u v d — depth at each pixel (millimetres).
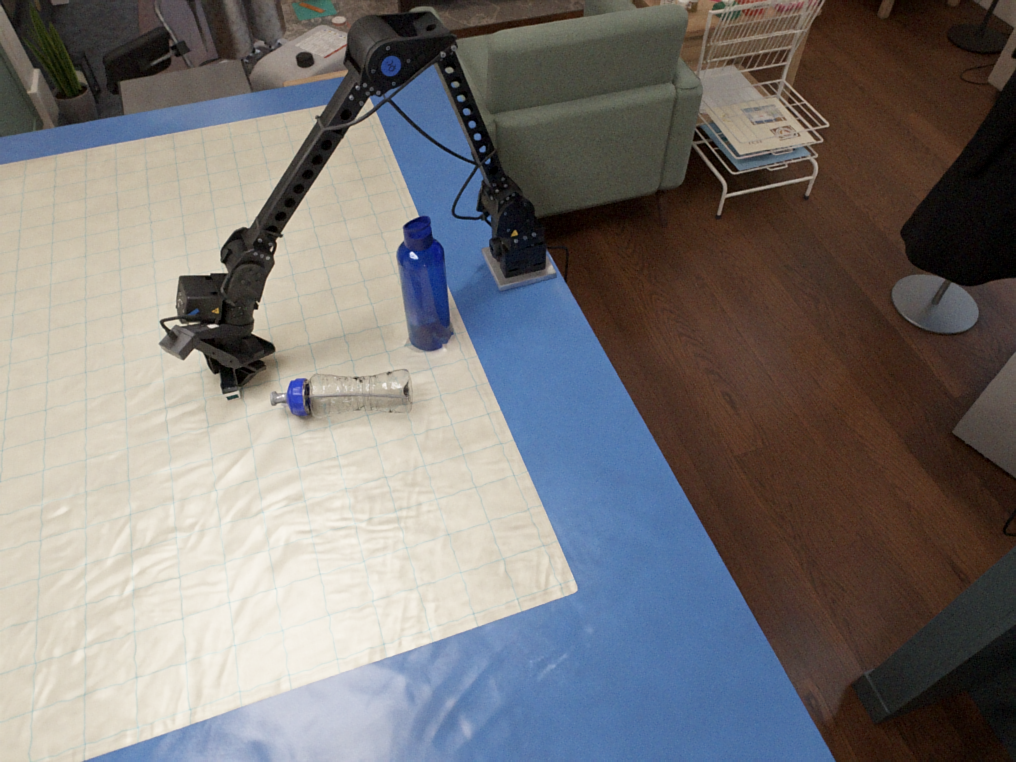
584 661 1039
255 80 3028
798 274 2740
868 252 2813
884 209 2968
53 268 1528
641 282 2715
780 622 1940
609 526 1167
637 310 2629
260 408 1308
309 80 2591
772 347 2522
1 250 1562
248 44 3141
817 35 3824
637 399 2387
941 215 2248
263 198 1667
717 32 2782
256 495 1201
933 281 2701
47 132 1826
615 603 1091
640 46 2274
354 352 1387
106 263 1537
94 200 1663
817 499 2163
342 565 1127
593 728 985
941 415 2347
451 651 1048
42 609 1085
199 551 1141
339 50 3025
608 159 2541
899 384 2423
